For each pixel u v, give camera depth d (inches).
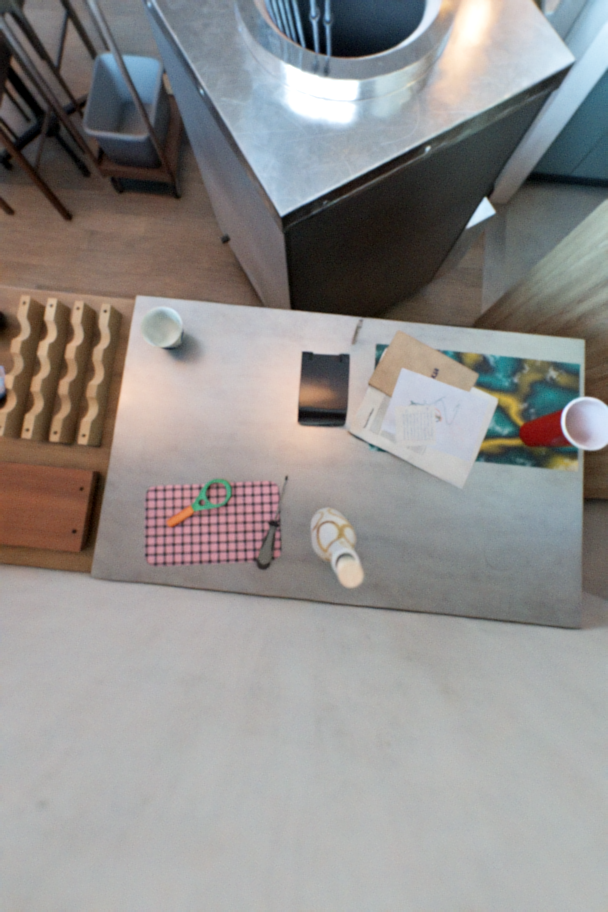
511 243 59.20
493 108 24.48
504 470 22.58
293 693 12.50
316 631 17.75
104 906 6.05
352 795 8.68
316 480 22.45
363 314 49.84
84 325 23.34
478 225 42.28
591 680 15.64
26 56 39.90
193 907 6.16
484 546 22.04
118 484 22.36
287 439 22.74
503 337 23.58
